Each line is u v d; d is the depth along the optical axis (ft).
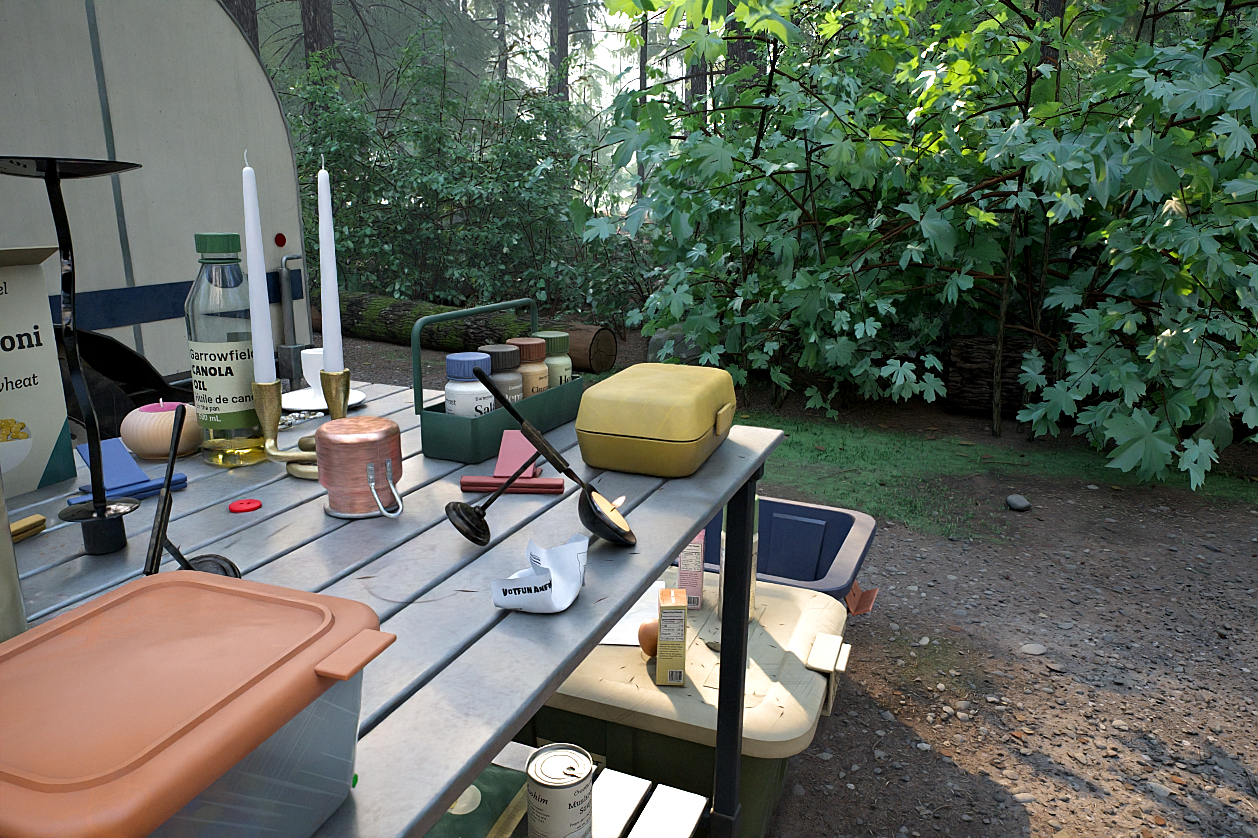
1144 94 8.169
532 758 2.964
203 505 2.161
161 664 0.950
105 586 1.717
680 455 2.364
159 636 1.009
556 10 84.508
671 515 2.134
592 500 1.903
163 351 7.957
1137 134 11.026
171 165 7.818
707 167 11.817
